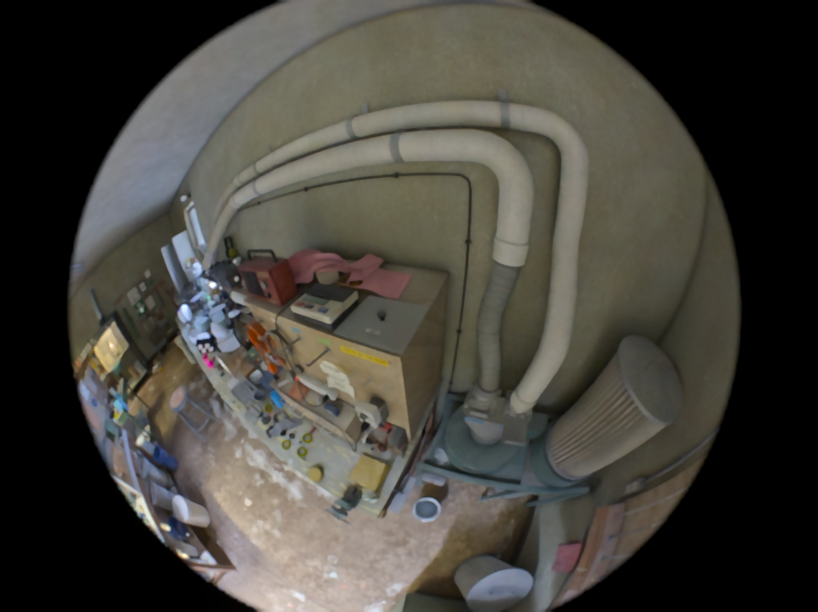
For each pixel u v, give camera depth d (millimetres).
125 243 1237
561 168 357
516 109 290
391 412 699
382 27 214
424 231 711
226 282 1163
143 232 1655
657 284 368
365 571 638
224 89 307
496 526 903
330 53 323
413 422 779
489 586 281
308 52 312
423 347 646
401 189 648
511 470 753
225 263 1297
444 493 1232
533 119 289
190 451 1178
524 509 963
